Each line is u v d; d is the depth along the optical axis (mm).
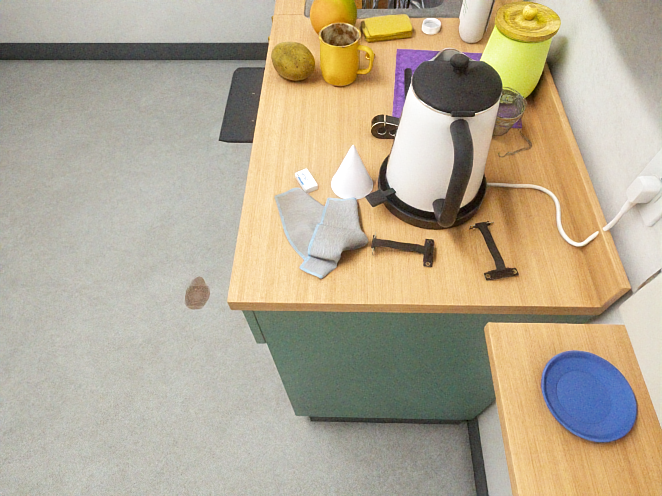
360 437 1401
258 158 821
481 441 1290
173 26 2292
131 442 1408
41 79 2382
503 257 698
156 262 1760
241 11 2216
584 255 694
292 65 887
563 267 687
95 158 2067
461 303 658
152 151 2084
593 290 665
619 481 514
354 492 1321
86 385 1506
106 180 1994
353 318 721
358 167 731
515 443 537
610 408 551
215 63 2428
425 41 1001
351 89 919
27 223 1875
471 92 572
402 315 707
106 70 2413
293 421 1431
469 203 719
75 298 1682
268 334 790
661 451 529
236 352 1557
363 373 971
